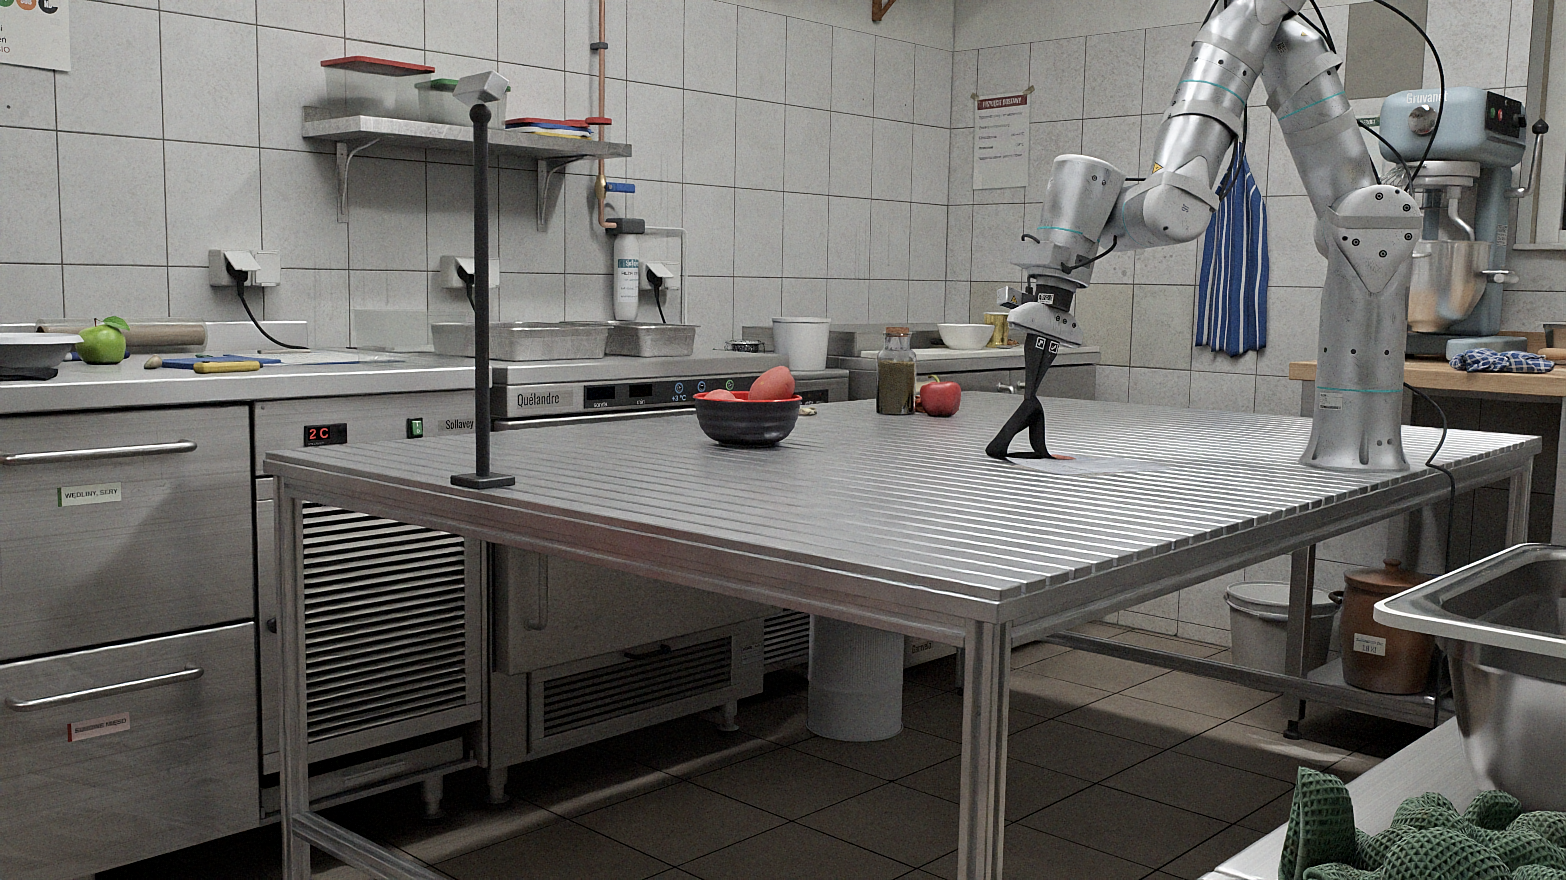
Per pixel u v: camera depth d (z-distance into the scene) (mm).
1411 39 3608
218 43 2836
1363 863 359
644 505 1677
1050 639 3364
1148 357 4186
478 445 1790
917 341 3744
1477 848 316
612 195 3613
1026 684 3665
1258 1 2052
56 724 2062
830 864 2516
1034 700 3526
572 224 3528
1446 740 523
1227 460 2195
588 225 3565
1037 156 4402
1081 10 4262
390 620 2508
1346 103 2137
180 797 2210
